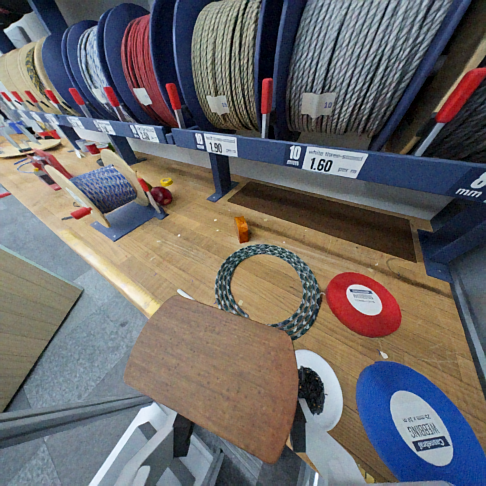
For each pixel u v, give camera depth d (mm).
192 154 919
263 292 377
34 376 974
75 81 560
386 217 550
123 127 494
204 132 350
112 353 1042
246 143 314
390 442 204
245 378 91
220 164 610
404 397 231
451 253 383
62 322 1192
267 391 87
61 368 997
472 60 168
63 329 1157
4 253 914
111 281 414
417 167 209
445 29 168
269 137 398
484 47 160
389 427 213
